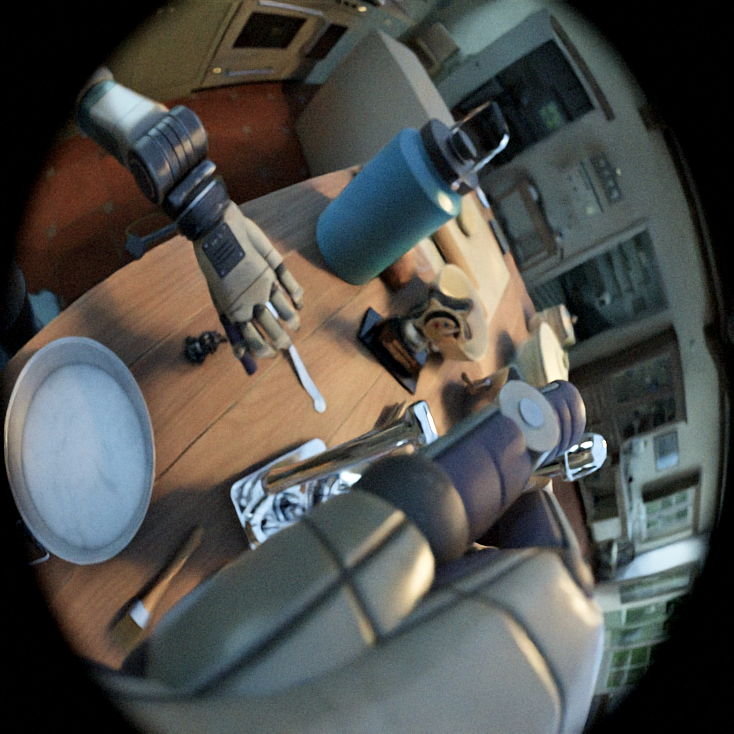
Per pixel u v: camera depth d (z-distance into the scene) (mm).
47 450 252
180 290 429
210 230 306
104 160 1078
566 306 6574
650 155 2248
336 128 1775
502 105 5797
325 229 607
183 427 395
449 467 55
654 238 2649
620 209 2817
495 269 1230
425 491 50
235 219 316
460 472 55
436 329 591
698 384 2830
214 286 325
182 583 339
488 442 60
